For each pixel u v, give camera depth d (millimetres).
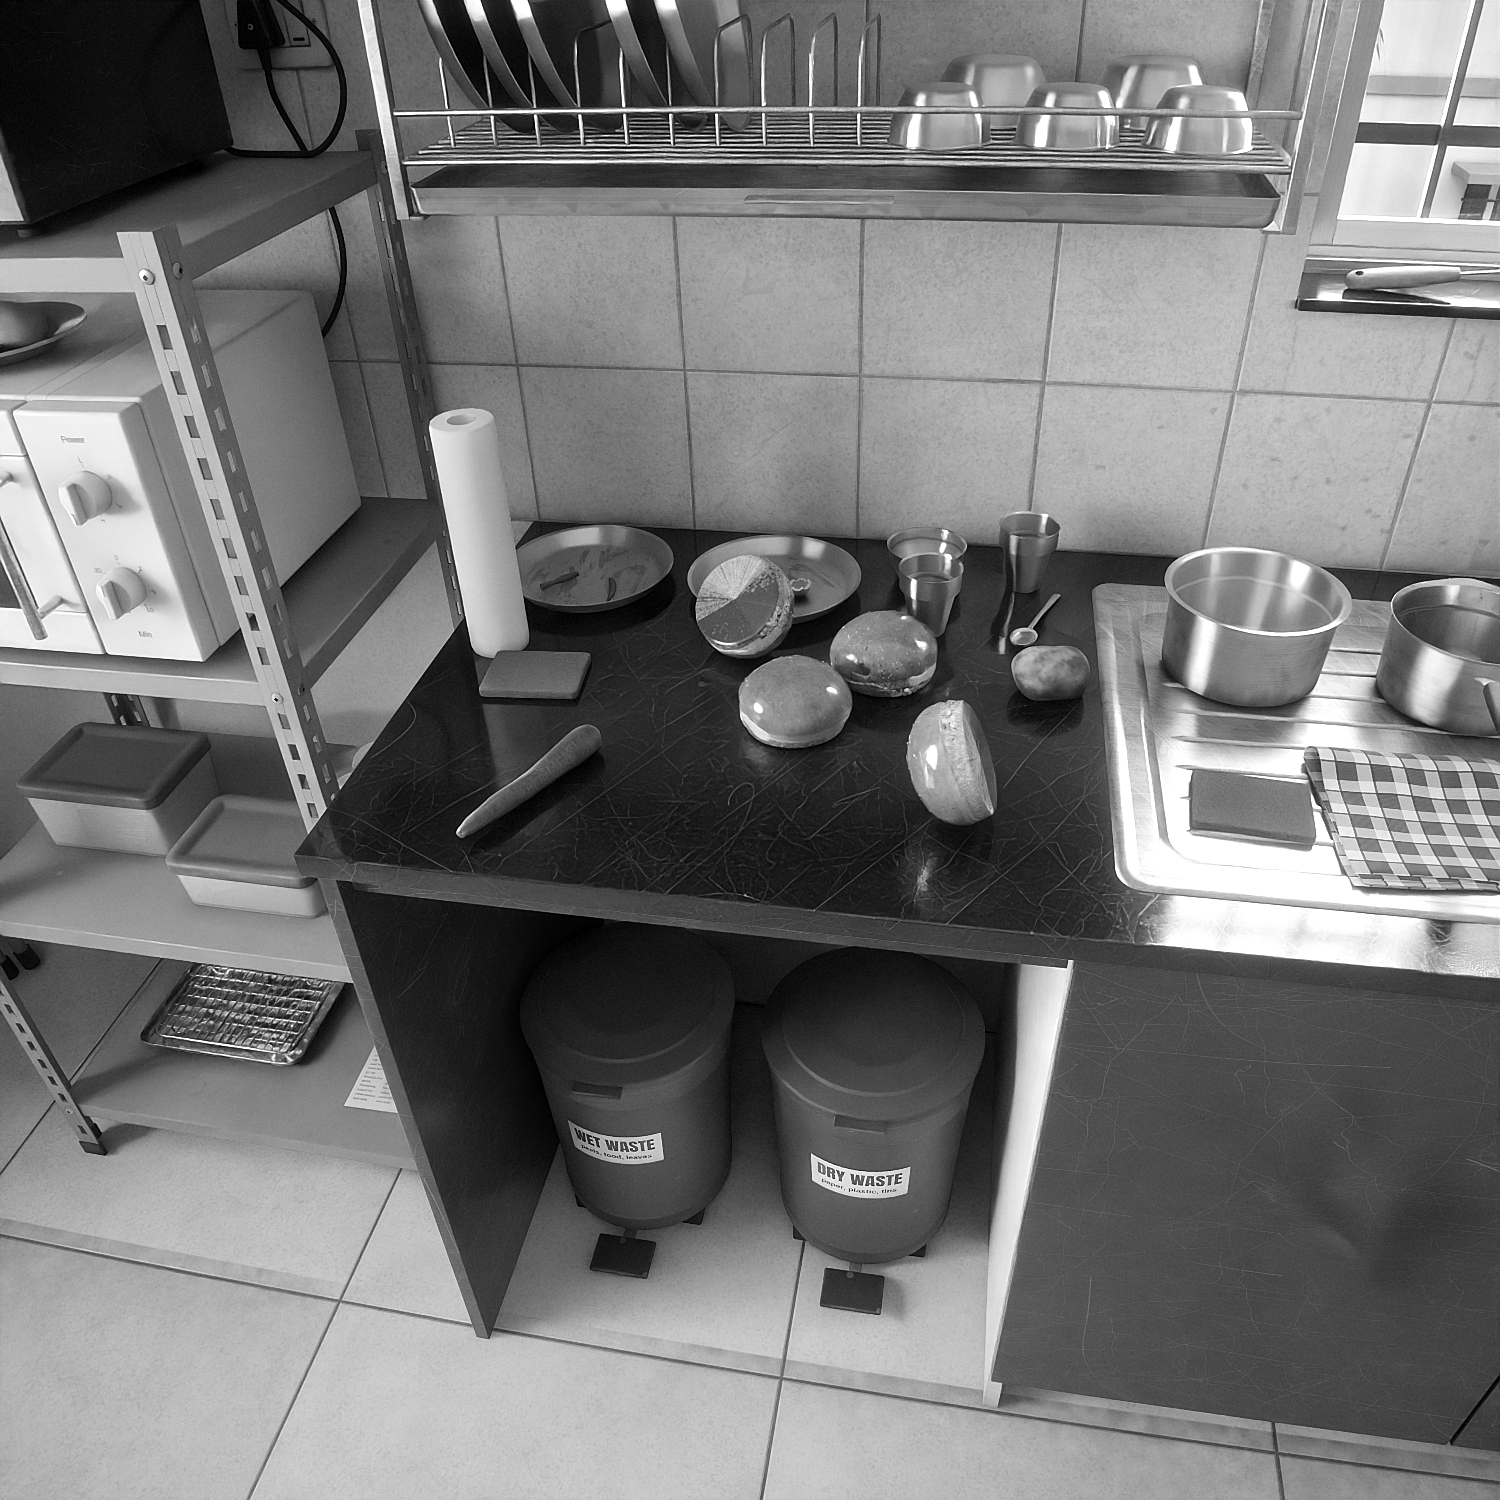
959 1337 1526
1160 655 1231
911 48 1128
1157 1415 1438
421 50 1204
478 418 1132
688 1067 1432
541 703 1186
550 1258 1631
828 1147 1432
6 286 951
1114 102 1025
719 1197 1701
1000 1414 1447
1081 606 1306
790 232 1250
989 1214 1666
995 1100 1770
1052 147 958
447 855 1009
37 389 1065
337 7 1193
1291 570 1203
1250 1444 1406
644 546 1433
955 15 1105
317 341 1308
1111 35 1092
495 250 1316
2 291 954
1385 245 1288
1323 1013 939
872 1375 1490
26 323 1146
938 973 1526
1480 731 1093
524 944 1557
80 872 1544
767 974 1944
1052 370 1287
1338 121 1226
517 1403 1474
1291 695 1141
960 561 1331
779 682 1102
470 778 1092
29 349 1100
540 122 1122
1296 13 1054
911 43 1126
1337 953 890
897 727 1136
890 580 1363
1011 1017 1592
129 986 2053
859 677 1166
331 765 1243
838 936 1012
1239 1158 1062
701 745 1122
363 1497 1388
